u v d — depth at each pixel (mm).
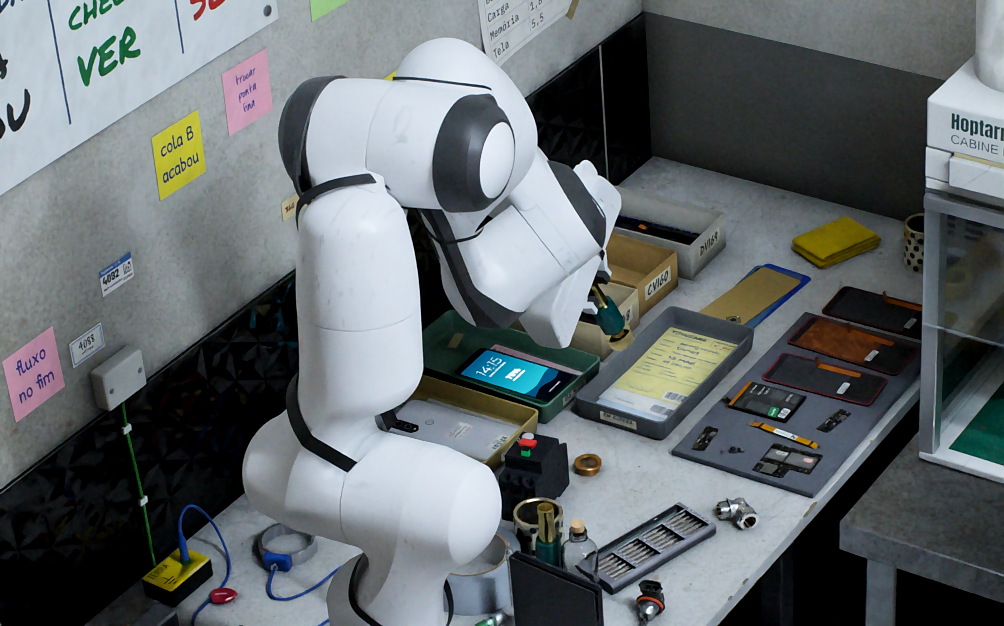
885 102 3151
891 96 3141
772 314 3055
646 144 3412
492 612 2597
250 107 2655
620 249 3159
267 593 2654
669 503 2737
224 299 2707
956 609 3413
